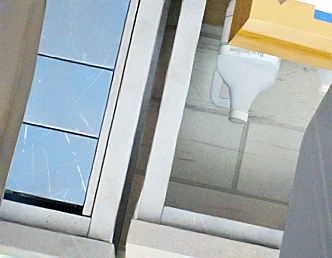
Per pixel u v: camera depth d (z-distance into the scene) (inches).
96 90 68.70
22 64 2.61
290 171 95.05
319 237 3.06
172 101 68.71
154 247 65.27
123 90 68.71
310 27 74.70
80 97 68.53
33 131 67.82
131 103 68.53
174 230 65.59
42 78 68.70
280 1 74.58
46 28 69.53
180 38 69.77
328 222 3.01
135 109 68.45
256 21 74.37
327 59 79.42
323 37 74.84
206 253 65.35
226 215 93.79
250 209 94.04
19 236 64.99
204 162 94.89
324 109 3.27
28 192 66.86
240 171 94.81
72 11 69.91
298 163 3.41
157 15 70.07
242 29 76.69
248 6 75.34
